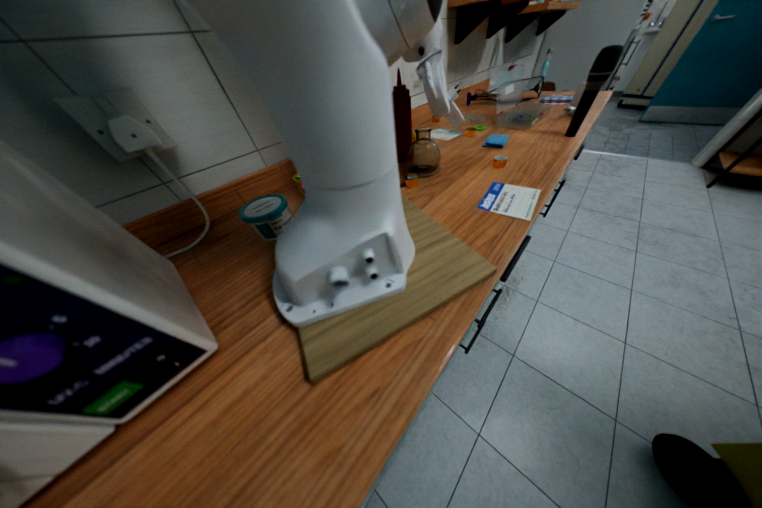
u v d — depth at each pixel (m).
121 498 0.172
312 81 0.129
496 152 0.586
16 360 0.124
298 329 0.246
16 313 0.127
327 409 0.200
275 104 0.144
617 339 1.017
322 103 0.139
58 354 0.136
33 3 0.259
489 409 0.880
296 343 0.251
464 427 0.847
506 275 0.392
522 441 0.801
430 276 0.280
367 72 0.140
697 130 2.582
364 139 0.164
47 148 0.305
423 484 0.750
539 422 0.834
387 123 0.175
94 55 0.302
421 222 0.367
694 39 2.368
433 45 0.384
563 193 1.932
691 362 0.921
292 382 0.221
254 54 0.119
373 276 0.246
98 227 0.233
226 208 0.489
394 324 0.237
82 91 0.307
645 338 1.008
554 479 0.726
